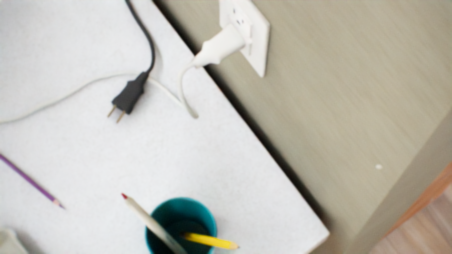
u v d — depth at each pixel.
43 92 0.958
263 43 0.735
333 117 0.705
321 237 0.905
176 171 0.928
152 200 0.918
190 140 0.939
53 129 0.944
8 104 0.954
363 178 0.734
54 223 0.911
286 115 0.832
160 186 0.923
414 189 0.862
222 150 0.936
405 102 0.553
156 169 0.929
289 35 0.677
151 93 0.957
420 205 1.516
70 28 0.983
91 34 0.980
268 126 0.925
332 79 0.650
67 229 0.909
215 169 0.929
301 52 0.676
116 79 0.963
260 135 0.986
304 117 0.780
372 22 0.523
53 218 0.913
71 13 0.989
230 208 0.915
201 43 0.968
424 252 1.651
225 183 0.924
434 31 0.459
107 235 0.906
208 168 0.929
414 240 1.658
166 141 0.939
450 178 1.414
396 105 0.569
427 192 1.324
